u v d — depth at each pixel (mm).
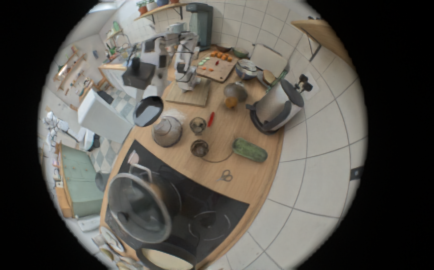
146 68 99
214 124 346
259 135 334
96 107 559
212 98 389
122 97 1561
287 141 277
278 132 341
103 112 677
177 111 363
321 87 112
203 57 498
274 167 277
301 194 108
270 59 382
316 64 109
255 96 406
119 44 805
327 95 88
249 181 274
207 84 401
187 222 216
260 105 298
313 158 123
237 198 254
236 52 499
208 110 367
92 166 943
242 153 273
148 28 538
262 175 279
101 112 649
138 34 623
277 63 372
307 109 194
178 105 374
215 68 448
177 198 241
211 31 460
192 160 300
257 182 271
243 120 355
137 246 123
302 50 180
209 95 395
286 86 180
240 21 317
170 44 133
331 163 56
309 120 177
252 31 353
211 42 605
